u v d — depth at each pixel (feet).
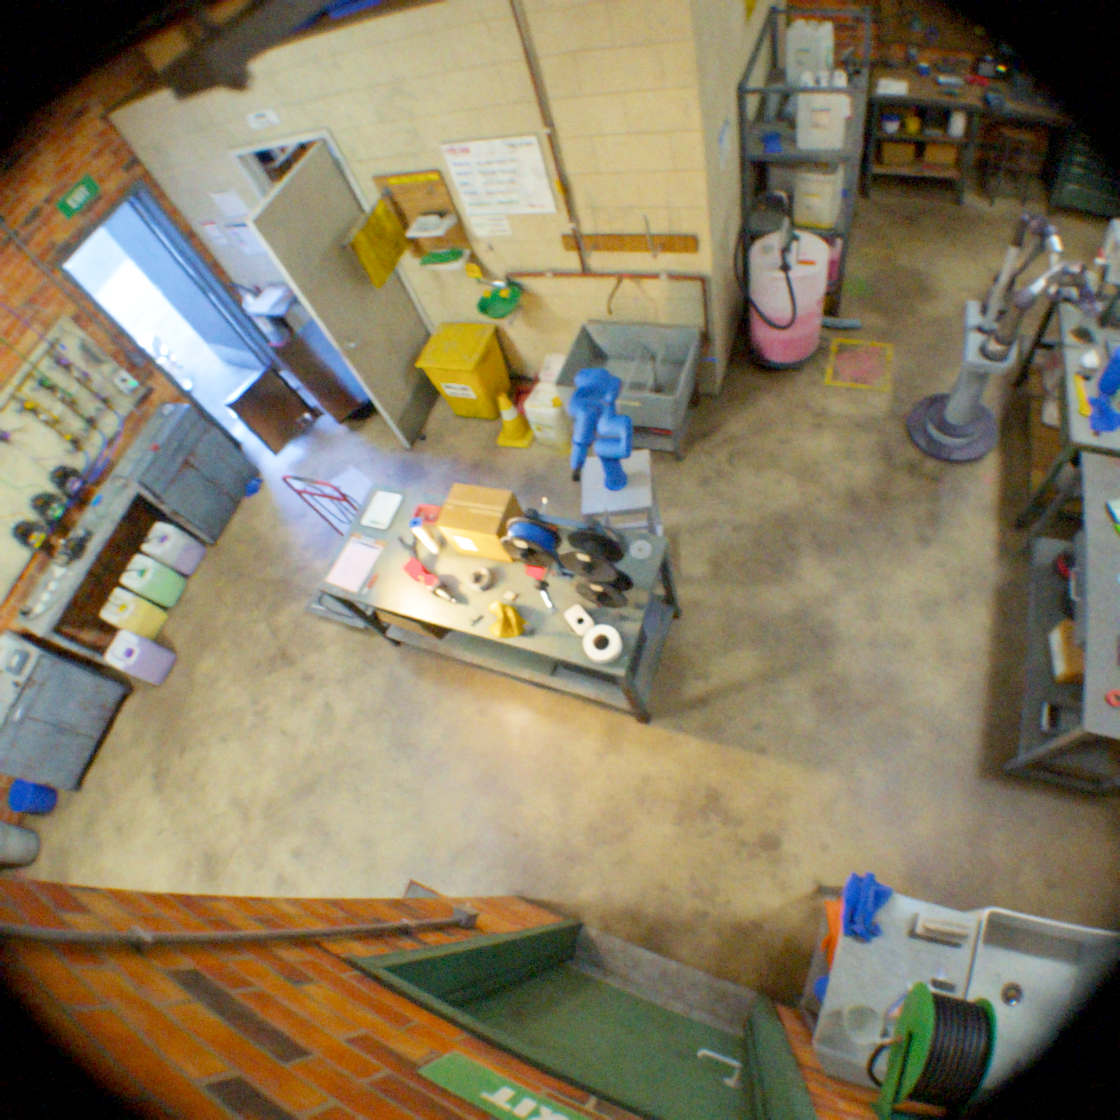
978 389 10.405
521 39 8.127
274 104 10.517
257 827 11.629
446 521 9.192
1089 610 7.012
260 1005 2.656
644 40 7.729
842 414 12.647
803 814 9.349
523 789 10.694
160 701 13.778
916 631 10.190
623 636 8.552
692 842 9.588
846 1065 5.258
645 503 9.659
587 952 9.181
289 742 12.360
